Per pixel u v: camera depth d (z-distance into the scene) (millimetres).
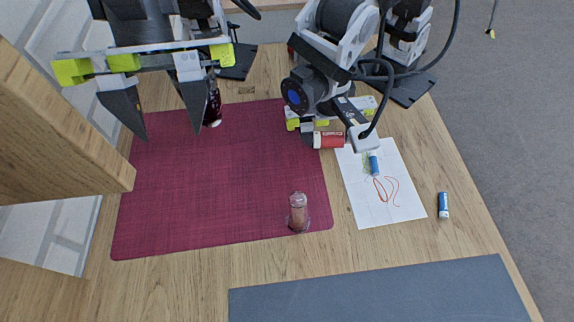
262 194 519
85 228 479
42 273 362
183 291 437
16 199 183
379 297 427
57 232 420
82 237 469
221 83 675
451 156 561
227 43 287
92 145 156
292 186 527
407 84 654
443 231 482
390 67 338
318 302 425
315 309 420
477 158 1618
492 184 1531
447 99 1859
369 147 381
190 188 527
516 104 1830
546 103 1832
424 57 2079
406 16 512
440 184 529
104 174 171
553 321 1193
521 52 2097
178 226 489
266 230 484
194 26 588
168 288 440
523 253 1340
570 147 1652
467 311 417
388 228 486
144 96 655
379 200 513
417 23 505
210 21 583
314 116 514
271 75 688
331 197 518
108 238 482
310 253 465
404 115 618
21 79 117
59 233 424
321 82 390
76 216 461
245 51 722
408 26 530
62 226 430
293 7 1154
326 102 462
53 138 139
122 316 420
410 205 507
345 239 477
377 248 469
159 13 261
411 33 523
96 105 549
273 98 645
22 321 329
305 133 511
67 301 397
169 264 458
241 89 664
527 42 2157
